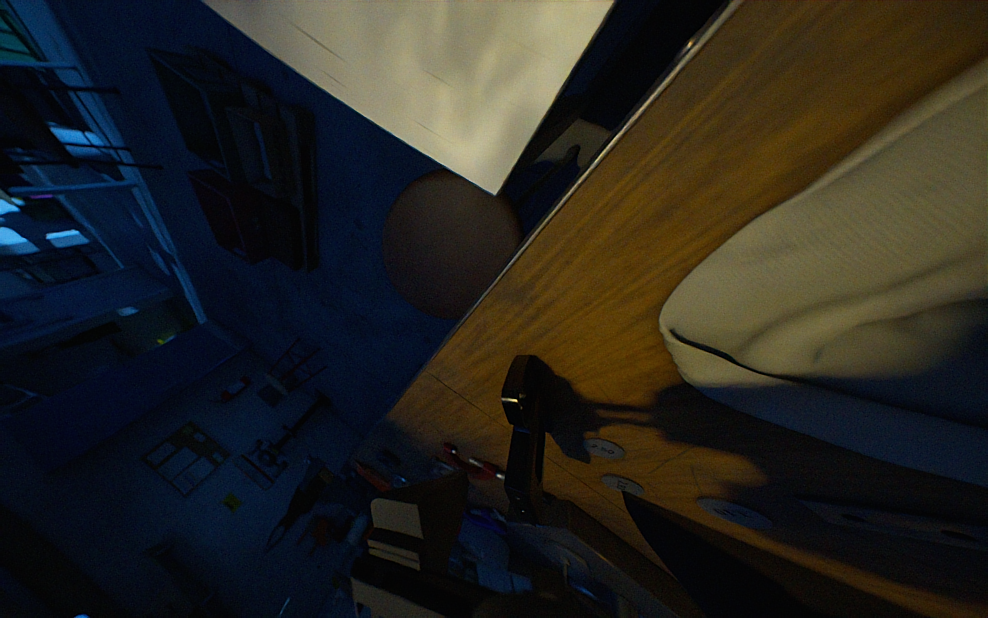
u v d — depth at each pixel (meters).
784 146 0.113
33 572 2.331
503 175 0.189
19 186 2.127
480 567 0.728
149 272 4.196
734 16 0.105
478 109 0.176
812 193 0.112
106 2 1.356
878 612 0.071
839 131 0.108
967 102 0.099
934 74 0.100
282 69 1.056
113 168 2.445
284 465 2.927
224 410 3.368
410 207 0.474
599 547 0.314
